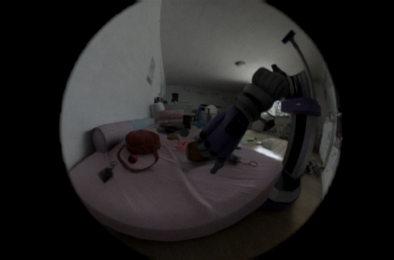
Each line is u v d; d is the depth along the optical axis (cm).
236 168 23.6
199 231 7.2
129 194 9.2
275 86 9.1
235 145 14.0
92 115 16.7
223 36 99.9
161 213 7.9
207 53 174.8
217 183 17.6
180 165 26.0
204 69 275.6
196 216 8.7
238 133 13.7
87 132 12.7
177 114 142.8
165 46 128.5
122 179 12.4
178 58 195.5
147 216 6.2
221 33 91.2
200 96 514.9
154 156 29.9
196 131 51.6
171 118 143.3
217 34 96.2
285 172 41.8
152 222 5.5
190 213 9.2
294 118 41.1
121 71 37.0
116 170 14.3
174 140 54.4
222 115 14.5
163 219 6.8
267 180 15.6
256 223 19.7
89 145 13.4
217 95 555.0
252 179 17.3
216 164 17.2
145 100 122.8
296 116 38.2
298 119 35.9
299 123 34.8
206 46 143.6
